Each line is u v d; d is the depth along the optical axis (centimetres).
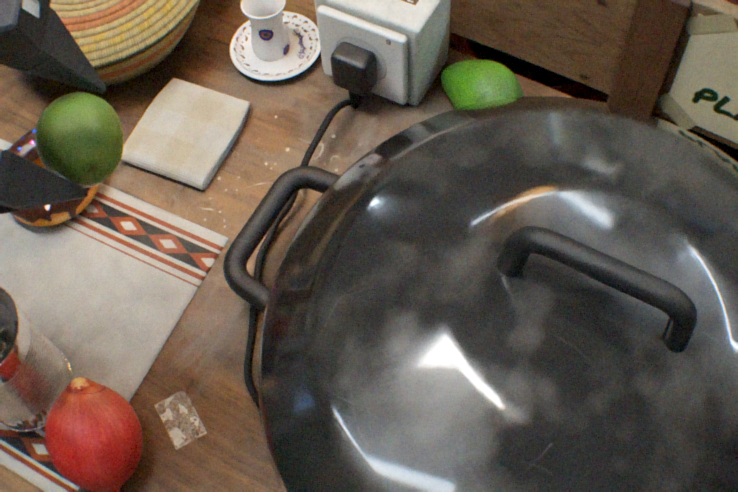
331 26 70.7
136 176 73.4
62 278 68.6
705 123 74.6
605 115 60.2
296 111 76.2
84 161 42.6
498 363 48.2
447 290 50.8
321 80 77.9
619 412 46.5
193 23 82.2
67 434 54.6
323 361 51.6
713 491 45.5
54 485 59.9
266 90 77.6
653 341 48.3
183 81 76.9
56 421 55.3
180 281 68.1
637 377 47.3
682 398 46.8
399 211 55.6
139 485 59.9
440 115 64.5
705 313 49.2
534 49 78.9
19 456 61.0
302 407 51.6
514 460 46.2
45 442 61.6
